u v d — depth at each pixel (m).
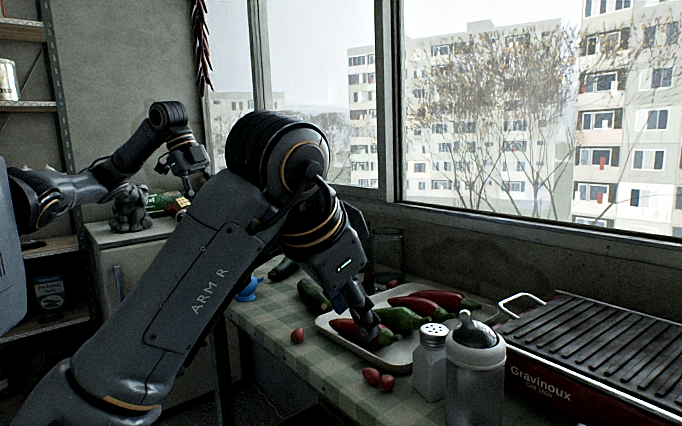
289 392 1.812
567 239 0.772
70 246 1.782
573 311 0.640
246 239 0.303
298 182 0.303
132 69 2.108
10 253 0.624
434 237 1.022
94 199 0.997
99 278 1.770
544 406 0.546
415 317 0.729
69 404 0.265
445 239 0.995
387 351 0.697
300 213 0.333
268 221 0.301
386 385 0.577
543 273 0.810
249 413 1.863
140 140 0.952
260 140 0.295
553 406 0.506
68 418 0.263
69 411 0.264
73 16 1.929
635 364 0.491
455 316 0.747
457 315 0.824
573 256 0.759
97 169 1.027
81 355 0.278
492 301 0.892
